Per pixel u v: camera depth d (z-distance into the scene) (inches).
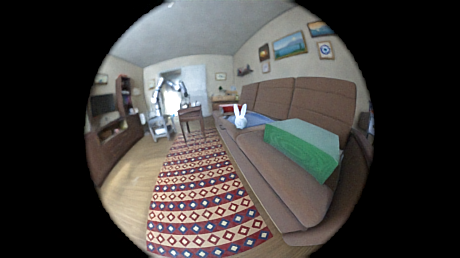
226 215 14.13
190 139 52.88
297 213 4.61
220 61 94.37
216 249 5.64
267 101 37.58
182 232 8.12
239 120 24.25
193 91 98.44
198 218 12.74
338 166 5.82
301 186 6.53
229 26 32.60
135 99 54.21
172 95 146.46
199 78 92.28
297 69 28.39
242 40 54.66
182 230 8.63
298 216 4.30
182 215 12.54
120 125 31.60
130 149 37.46
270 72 48.83
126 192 9.89
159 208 12.02
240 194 19.78
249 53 61.15
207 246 6.12
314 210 3.13
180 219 11.32
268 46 37.61
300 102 21.23
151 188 17.33
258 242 6.68
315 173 6.68
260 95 42.29
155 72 66.57
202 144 46.60
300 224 3.66
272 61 42.33
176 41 38.45
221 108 44.29
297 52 21.73
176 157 35.22
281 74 40.66
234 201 17.85
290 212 5.96
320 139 8.34
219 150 40.84
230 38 51.49
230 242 7.48
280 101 29.94
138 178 18.71
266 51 41.53
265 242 6.31
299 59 23.74
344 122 7.25
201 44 56.87
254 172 17.08
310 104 17.66
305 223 2.94
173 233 7.00
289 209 6.38
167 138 55.96
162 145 45.89
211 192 20.55
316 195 4.48
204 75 91.80
